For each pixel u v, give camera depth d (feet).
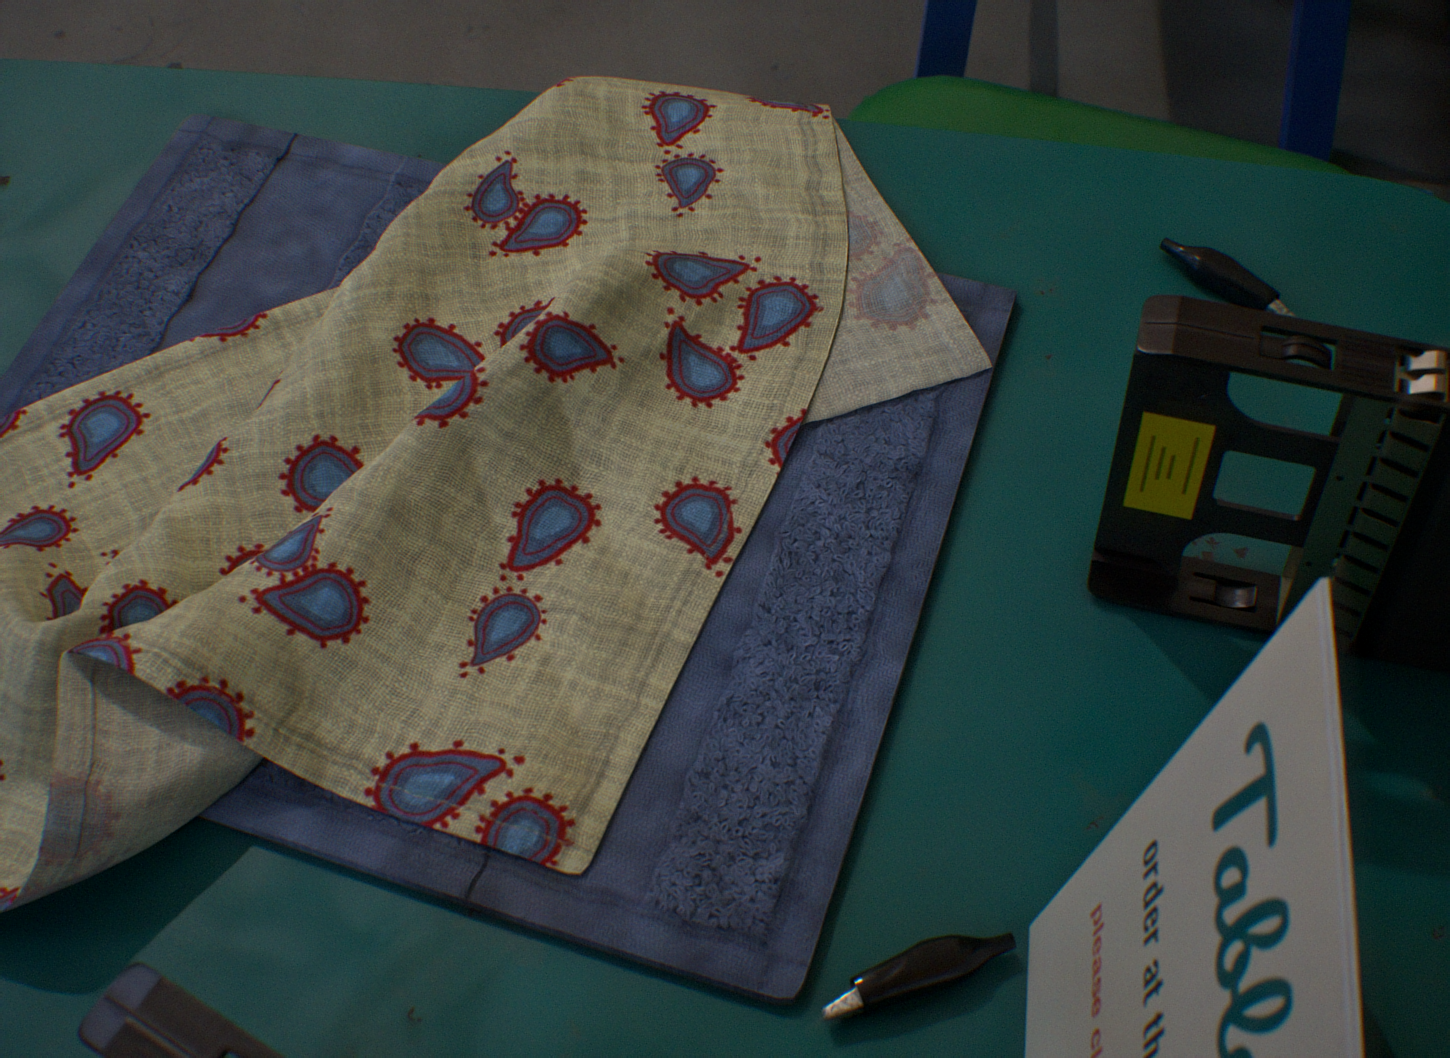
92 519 1.476
